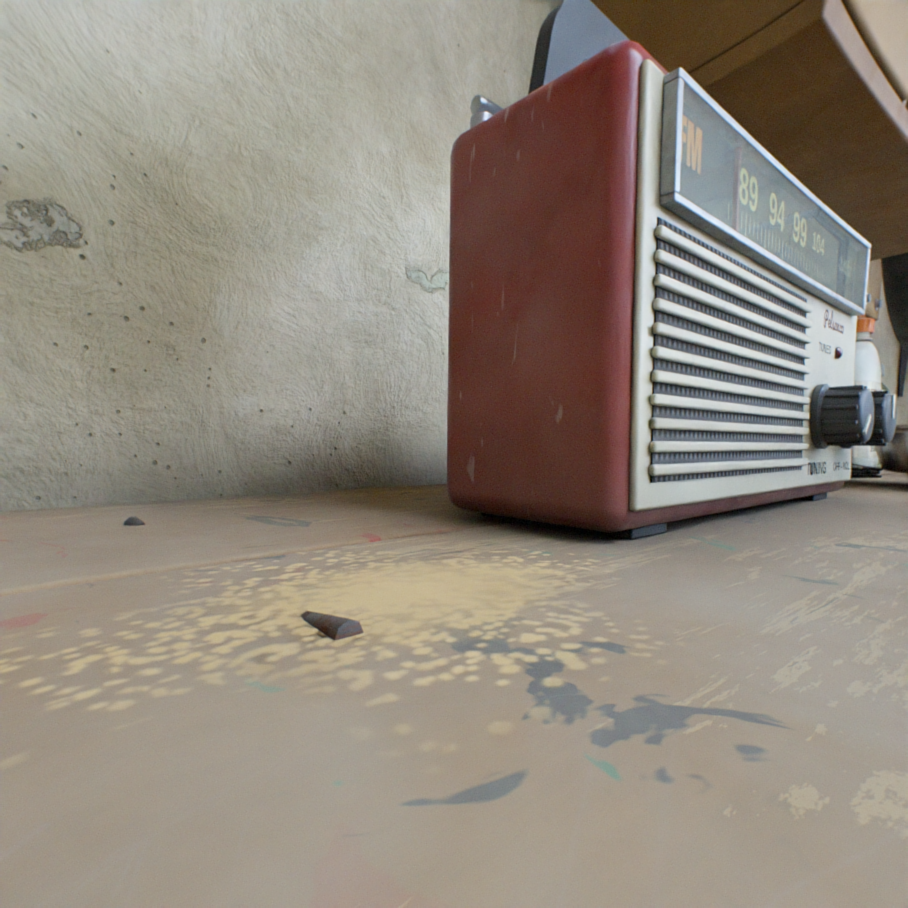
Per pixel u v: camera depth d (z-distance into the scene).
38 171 0.247
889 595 0.121
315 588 0.117
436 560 0.144
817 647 0.088
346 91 0.343
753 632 0.094
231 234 0.299
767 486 0.235
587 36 0.213
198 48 0.288
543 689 0.071
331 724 0.062
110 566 0.135
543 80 0.196
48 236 0.249
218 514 0.225
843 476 0.313
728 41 0.384
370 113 0.355
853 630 0.097
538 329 0.182
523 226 0.187
